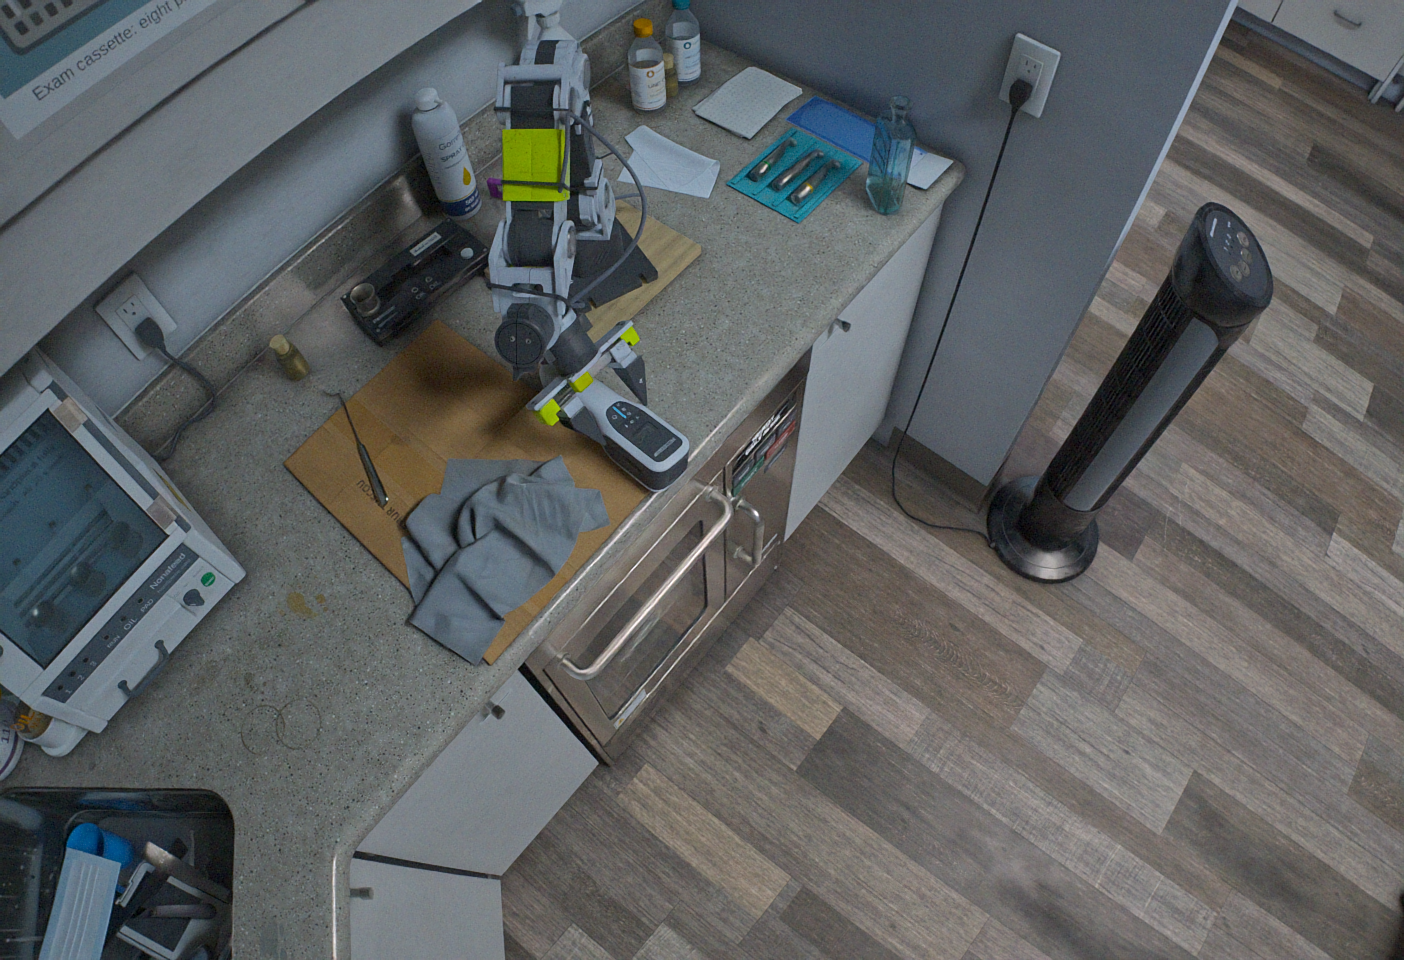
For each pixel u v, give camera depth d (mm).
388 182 1181
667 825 1692
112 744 881
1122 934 1542
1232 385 2180
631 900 1619
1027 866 1625
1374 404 2147
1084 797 1686
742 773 1740
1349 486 2021
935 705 1797
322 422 1091
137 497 819
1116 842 1636
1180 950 1514
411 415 1086
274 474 1055
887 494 2041
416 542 989
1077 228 1241
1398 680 1759
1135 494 2026
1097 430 1521
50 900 910
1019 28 1050
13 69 440
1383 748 1683
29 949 858
